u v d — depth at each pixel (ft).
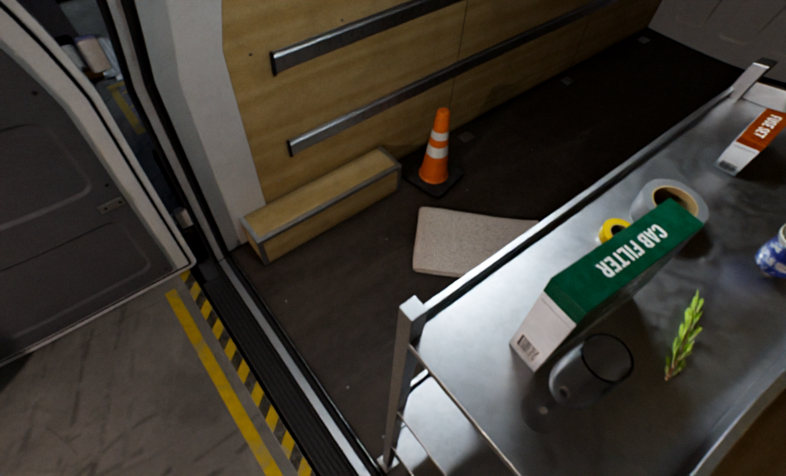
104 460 5.445
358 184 7.339
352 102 6.724
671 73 10.475
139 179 5.359
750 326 2.309
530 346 2.055
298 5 5.068
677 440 1.976
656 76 10.386
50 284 5.588
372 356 6.293
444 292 2.310
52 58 3.976
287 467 5.456
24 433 5.631
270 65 5.411
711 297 2.403
